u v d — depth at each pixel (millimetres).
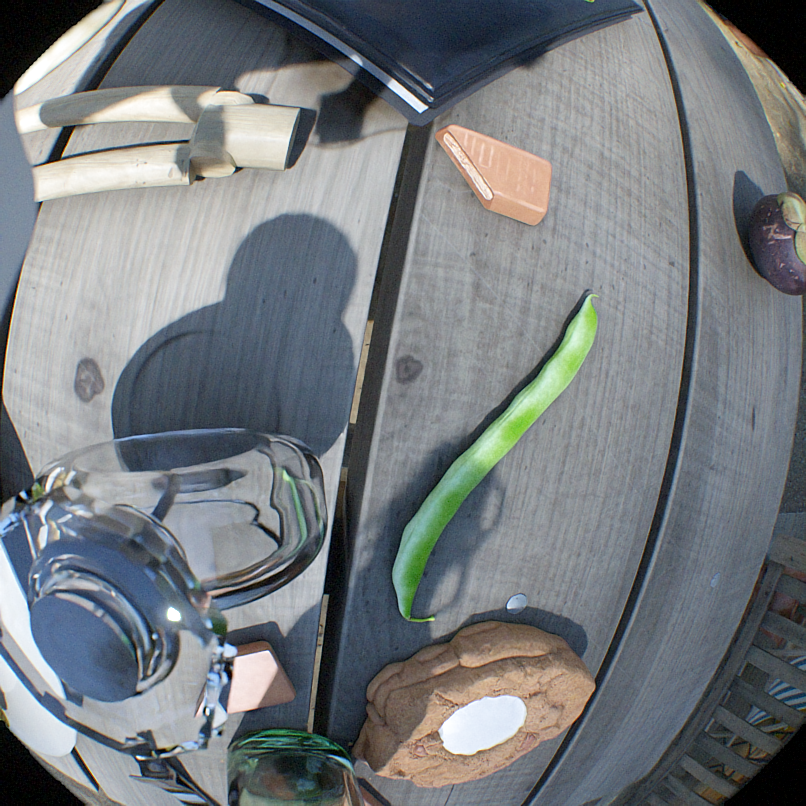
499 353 165
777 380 216
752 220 180
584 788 221
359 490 165
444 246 156
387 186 149
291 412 149
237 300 141
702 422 196
